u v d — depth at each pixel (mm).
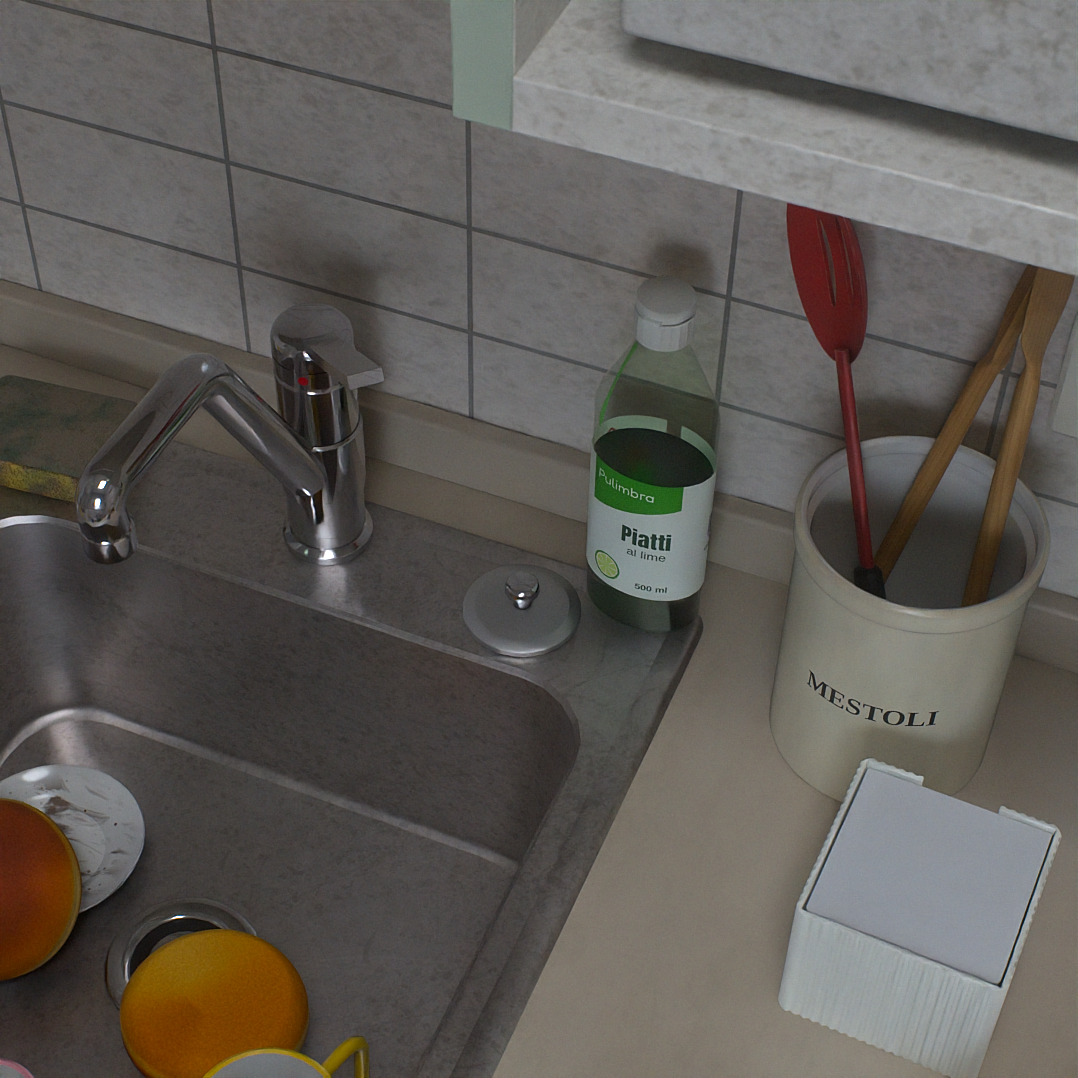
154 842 1226
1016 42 481
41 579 1222
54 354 1286
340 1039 1135
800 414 1094
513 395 1171
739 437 1123
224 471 1219
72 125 1163
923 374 1042
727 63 541
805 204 526
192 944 1115
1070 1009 975
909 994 918
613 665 1119
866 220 522
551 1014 968
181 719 1266
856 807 957
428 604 1148
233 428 1007
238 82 1090
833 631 977
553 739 1126
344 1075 1119
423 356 1179
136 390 1274
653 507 1060
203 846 1225
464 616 1136
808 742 1044
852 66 503
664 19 515
